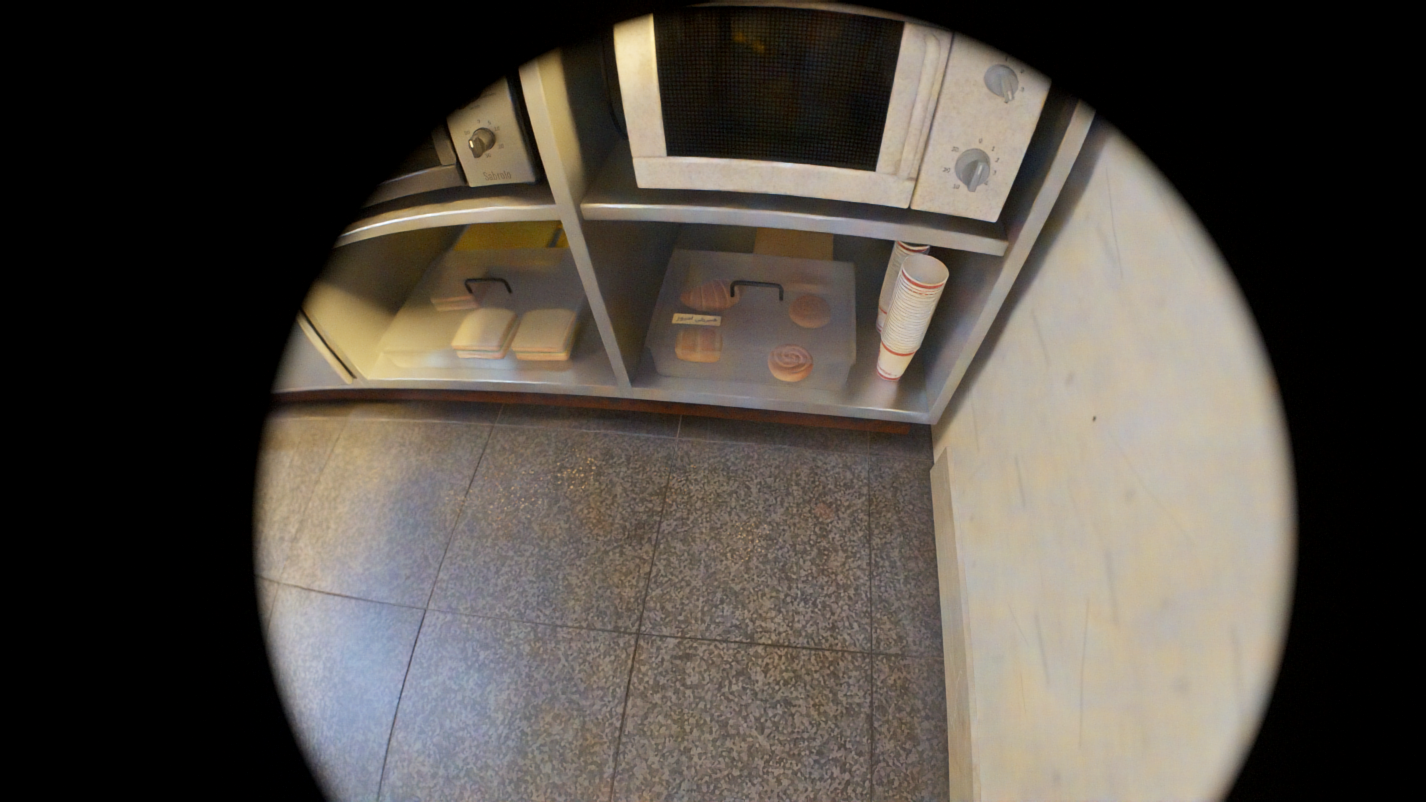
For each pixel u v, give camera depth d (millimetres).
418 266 906
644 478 895
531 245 977
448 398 949
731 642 772
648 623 778
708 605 795
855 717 729
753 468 915
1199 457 313
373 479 869
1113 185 398
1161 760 317
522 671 734
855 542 857
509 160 486
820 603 805
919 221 538
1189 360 322
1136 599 372
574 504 865
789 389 836
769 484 901
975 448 744
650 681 739
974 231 537
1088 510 450
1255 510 258
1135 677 362
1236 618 268
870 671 761
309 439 906
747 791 678
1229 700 262
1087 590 441
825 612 799
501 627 762
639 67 390
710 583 812
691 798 670
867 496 899
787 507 882
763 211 531
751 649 768
